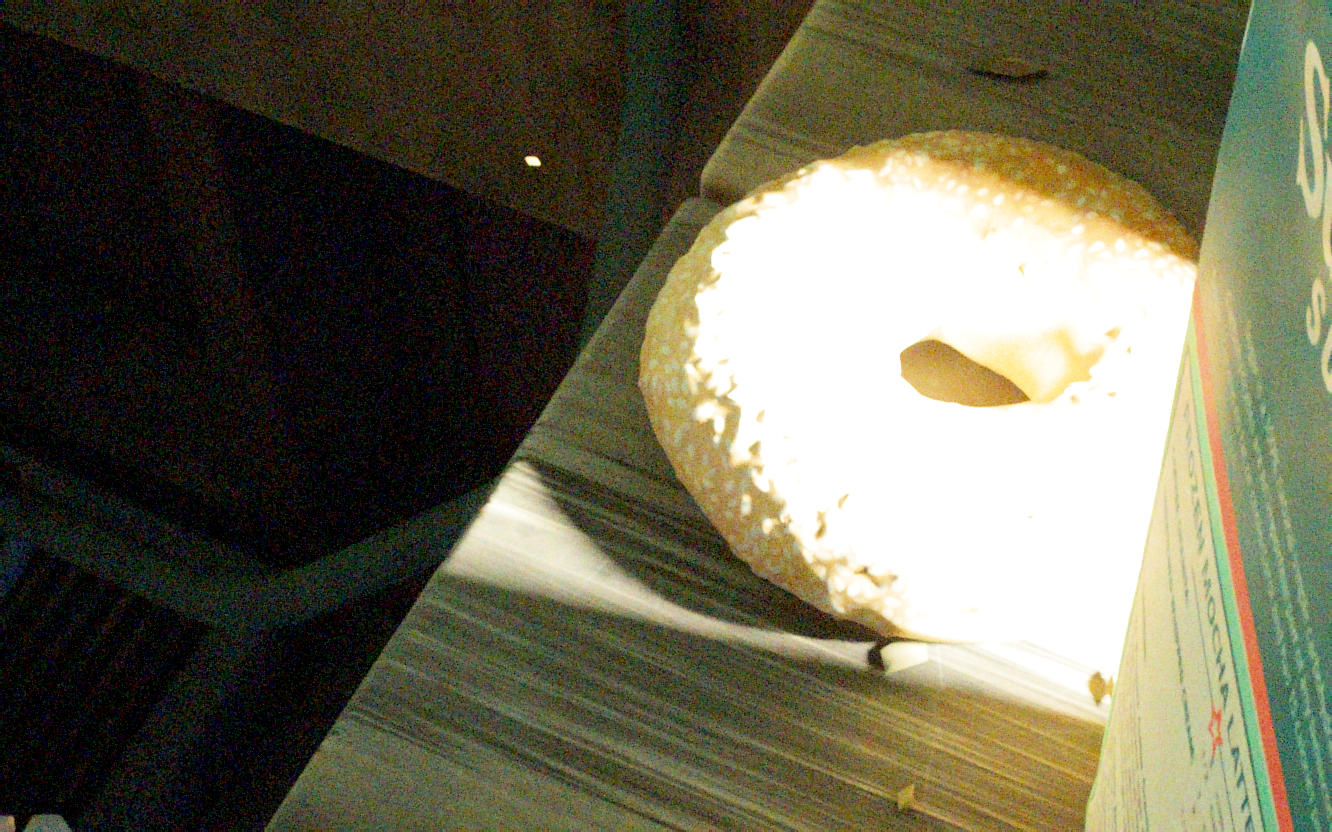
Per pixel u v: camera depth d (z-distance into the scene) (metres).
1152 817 0.277
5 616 1.284
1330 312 0.204
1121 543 0.348
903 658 0.360
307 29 0.936
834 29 0.433
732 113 0.859
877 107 0.423
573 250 1.172
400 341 1.303
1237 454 0.235
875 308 0.373
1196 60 0.427
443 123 0.941
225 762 1.278
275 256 1.154
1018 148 0.385
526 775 0.354
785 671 0.362
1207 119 0.419
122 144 1.288
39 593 1.301
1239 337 0.233
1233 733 0.238
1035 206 0.376
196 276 1.159
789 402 0.357
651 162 0.851
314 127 0.983
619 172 0.856
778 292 0.366
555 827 0.349
